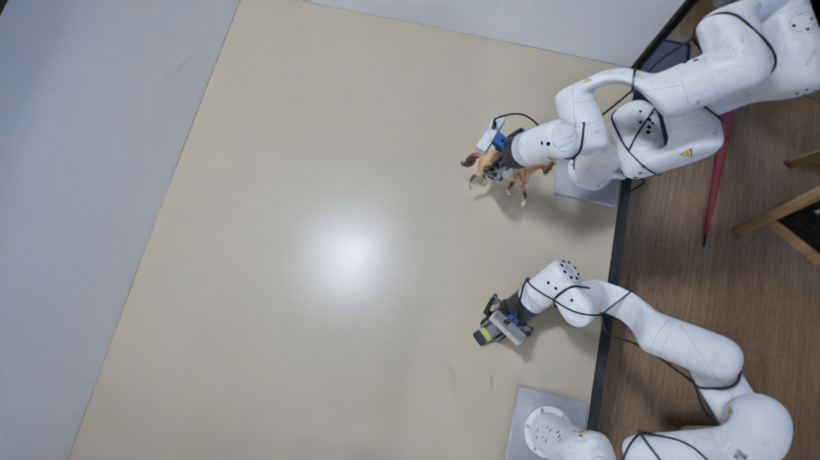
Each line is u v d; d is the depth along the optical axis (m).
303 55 1.355
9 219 0.809
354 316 1.177
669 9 1.098
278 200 1.251
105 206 1.040
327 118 1.306
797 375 1.823
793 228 1.765
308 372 1.146
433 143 1.285
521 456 1.080
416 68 1.341
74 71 0.873
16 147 0.790
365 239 1.223
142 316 1.182
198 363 1.153
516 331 1.005
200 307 1.186
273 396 1.133
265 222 1.237
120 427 1.120
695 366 0.800
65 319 0.996
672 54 2.159
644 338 0.848
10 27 0.730
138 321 1.179
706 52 0.716
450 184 1.256
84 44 0.881
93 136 0.958
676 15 1.090
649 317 0.858
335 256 1.213
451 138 1.288
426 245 1.218
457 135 1.290
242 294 1.193
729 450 0.710
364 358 1.152
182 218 1.242
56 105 0.851
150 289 1.198
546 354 1.149
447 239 1.221
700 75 0.705
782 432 0.677
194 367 1.151
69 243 0.960
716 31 0.692
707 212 1.968
